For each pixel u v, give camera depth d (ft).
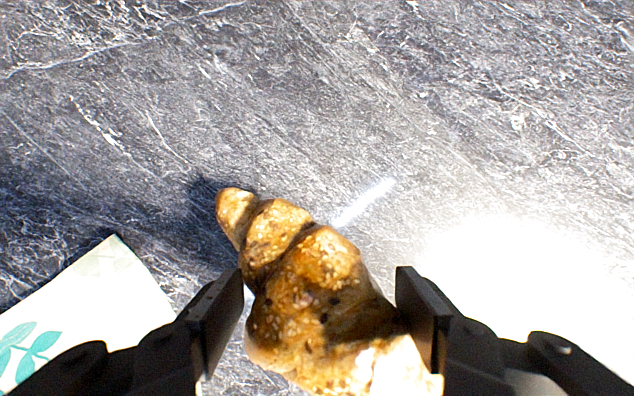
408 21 0.628
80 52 0.610
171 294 0.554
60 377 0.176
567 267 0.569
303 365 0.274
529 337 0.210
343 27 0.624
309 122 0.598
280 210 0.381
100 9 0.622
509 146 0.597
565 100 0.610
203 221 0.571
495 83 0.613
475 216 0.579
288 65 0.612
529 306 0.559
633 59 0.624
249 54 0.614
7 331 0.512
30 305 0.525
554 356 0.191
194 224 0.570
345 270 0.316
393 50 0.619
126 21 0.619
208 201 0.576
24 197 0.572
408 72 0.614
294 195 0.579
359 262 0.350
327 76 0.610
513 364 0.202
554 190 0.587
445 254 0.569
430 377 0.295
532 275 0.566
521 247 0.573
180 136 0.591
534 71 0.617
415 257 0.568
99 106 0.596
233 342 0.545
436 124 0.601
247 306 0.553
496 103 0.608
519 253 0.571
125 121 0.593
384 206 0.579
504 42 0.625
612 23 0.633
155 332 0.213
